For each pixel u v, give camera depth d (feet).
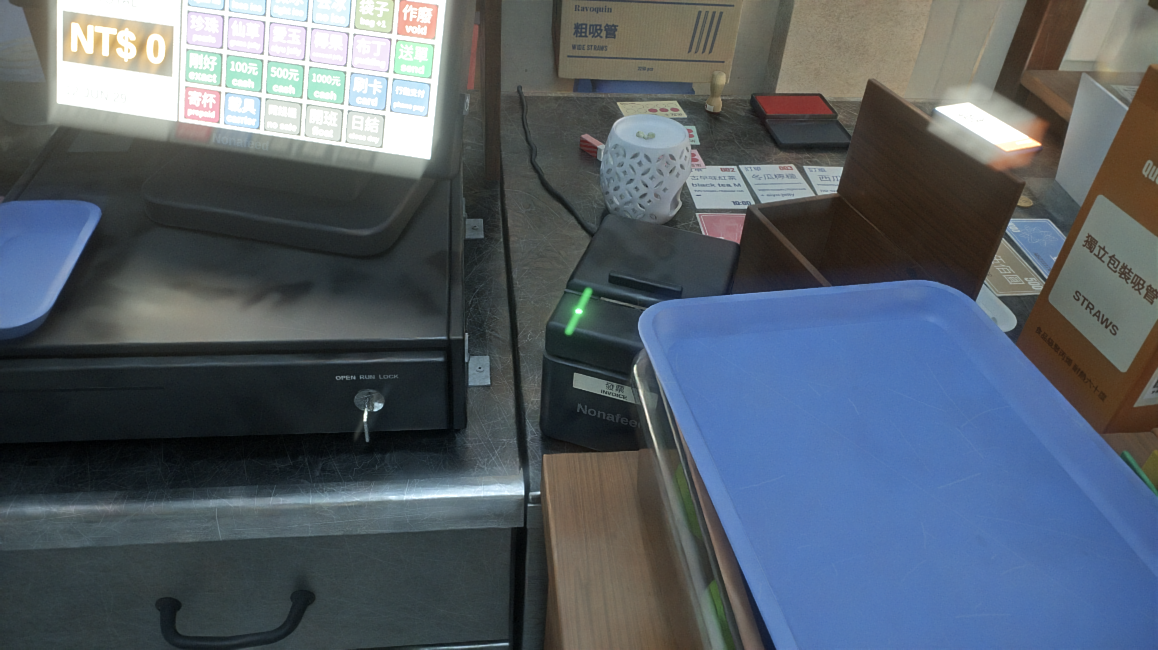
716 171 3.738
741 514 1.378
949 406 1.612
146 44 2.312
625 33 7.291
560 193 3.474
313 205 2.519
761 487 1.425
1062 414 1.540
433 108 2.247
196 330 2.209
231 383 2.212
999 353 1.680
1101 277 2.492
